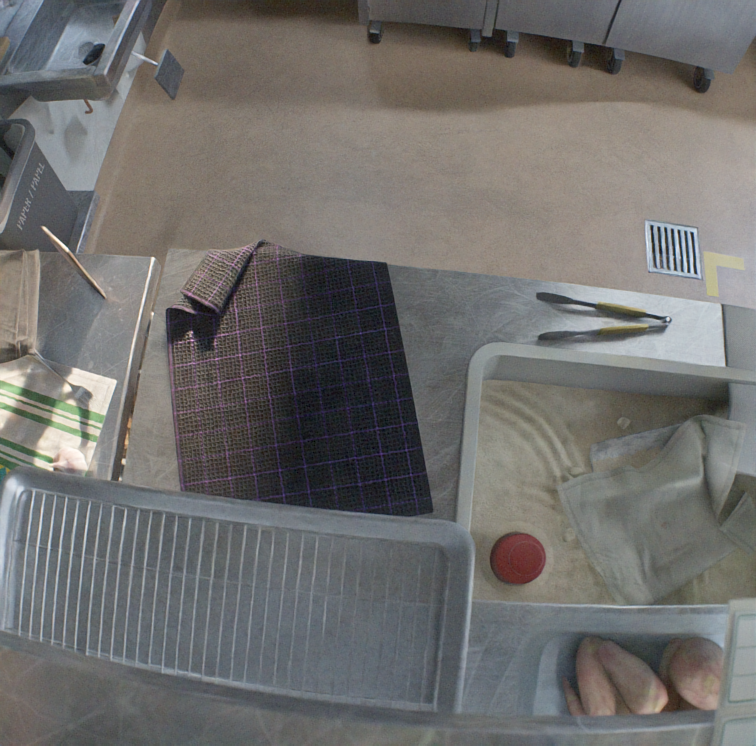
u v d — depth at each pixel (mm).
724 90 2275
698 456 1023
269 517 586
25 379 1007
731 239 2080
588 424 1097
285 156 2158
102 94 1359
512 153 2161
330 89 2240
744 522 1040
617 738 273
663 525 1043
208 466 968
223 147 2172
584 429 1097
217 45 2314
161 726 275
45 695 277
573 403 1109
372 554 588
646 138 2191
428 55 2287
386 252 2055
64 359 1018
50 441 978
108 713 276
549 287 1050
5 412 991
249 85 2251
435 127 2190
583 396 1110
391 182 2126
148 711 277
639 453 1083
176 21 2363
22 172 1320
